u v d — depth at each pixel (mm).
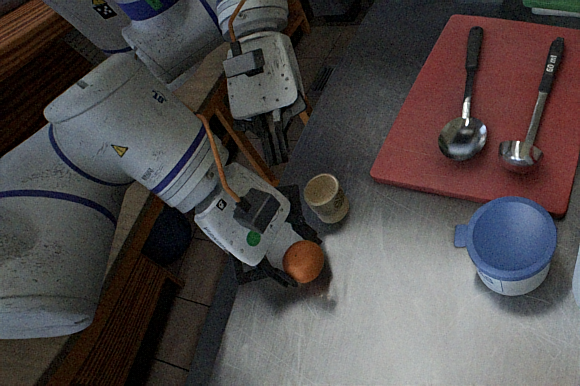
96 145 354
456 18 855
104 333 1118
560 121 729
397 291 614
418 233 654
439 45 817
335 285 616
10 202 339
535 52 805
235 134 1282
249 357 564
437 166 689
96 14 607
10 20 877
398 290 614
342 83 797
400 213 669
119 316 1169
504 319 597
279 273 556
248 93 525
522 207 584
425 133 718
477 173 683
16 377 503
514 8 892
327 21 2181
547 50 808
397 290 614
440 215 668
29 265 323
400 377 560
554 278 624
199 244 1587
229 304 1217
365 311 600
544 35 828
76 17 605
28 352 518
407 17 884
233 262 507
